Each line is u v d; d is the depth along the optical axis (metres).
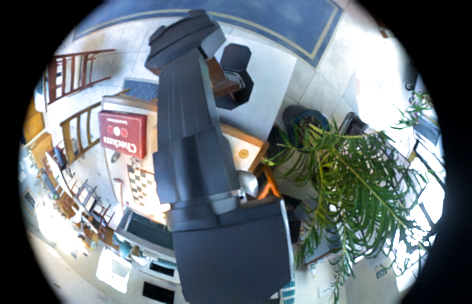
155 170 0.079
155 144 0.510
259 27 0.611
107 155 0.541
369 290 0.572
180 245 0.063
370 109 0.871
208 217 0.061
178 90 0.084
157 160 0.079
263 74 0.455
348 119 0.972
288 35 0.625
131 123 0.410
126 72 0.787
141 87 0.936
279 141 1.304
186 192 0.069
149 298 2.430
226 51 0.359
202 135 0.071
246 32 0.660
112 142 0.455
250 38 0.700
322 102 0.997
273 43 0.708
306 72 0.841
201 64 0.088
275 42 0.698
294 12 0.410
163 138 0.083
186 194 0.069
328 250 1.174
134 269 3.027
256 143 0.508
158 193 0.077
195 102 0.079
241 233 0.057
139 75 0.849
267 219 0.056
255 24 0.592
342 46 0.513
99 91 0.821
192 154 0.072
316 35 0.541
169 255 1.464
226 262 0.057
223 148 0.075
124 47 0.572
